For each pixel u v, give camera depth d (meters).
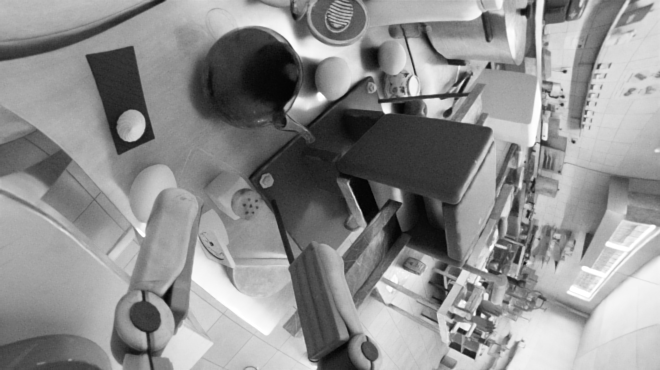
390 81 0.611
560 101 2.933
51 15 0.193
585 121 2.704
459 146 0.363
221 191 0.377
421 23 0.667
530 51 2.510
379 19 0.485
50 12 0.189
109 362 0.296
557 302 5.495
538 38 2.185
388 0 0.436
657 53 2.101
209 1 0.314
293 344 1.927
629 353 3.065
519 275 1.898
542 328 5.515
